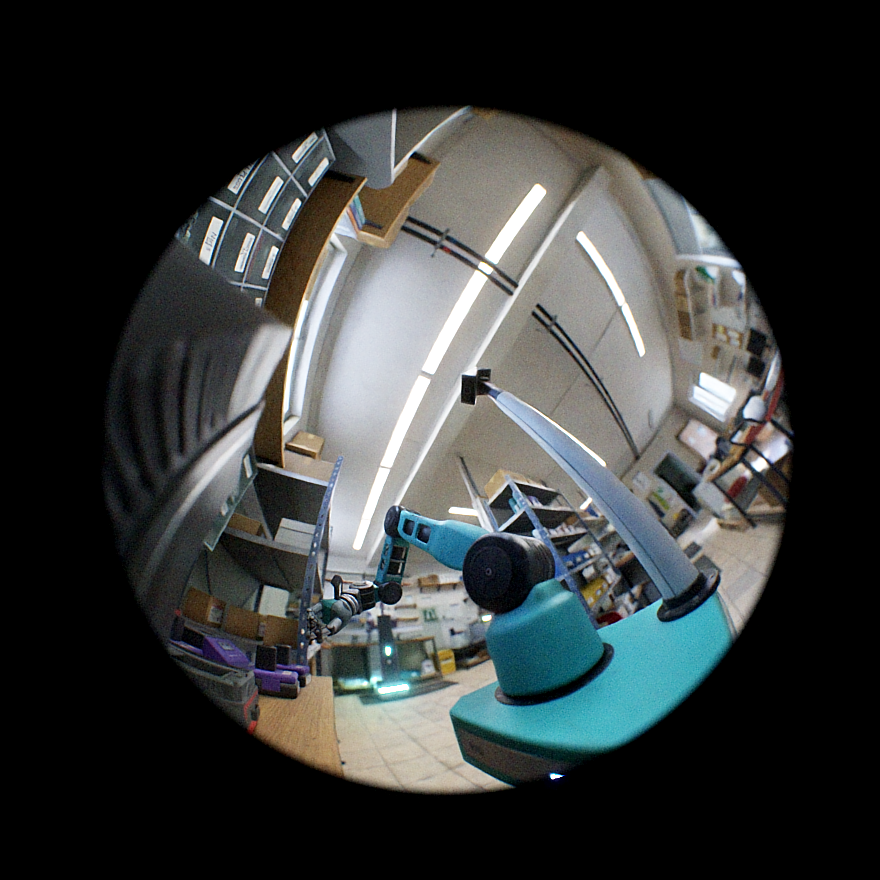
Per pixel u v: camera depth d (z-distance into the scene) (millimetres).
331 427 1796
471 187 638
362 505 2635
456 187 634
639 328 1717
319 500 948
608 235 861
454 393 1752
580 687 59
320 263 384
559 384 2109
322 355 1309
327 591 2695
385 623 2038
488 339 1432
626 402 2657
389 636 1886
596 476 211
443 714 707
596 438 3043
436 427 1920
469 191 668
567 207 656
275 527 1016
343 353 1404
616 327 1689
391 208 456
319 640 185
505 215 843
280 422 604
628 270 1138
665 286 1053
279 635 290
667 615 66
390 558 461
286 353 469
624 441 3500
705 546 929
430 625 3050
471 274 1209
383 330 1379
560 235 826
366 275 1051
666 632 50
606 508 188
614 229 782
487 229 939
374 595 405
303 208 181
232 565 499
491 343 1427
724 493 612
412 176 331
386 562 456
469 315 1448
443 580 4015
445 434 1900
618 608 750
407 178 337
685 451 2942
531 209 753
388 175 182
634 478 4384
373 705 873
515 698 85
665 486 3365
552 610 137
